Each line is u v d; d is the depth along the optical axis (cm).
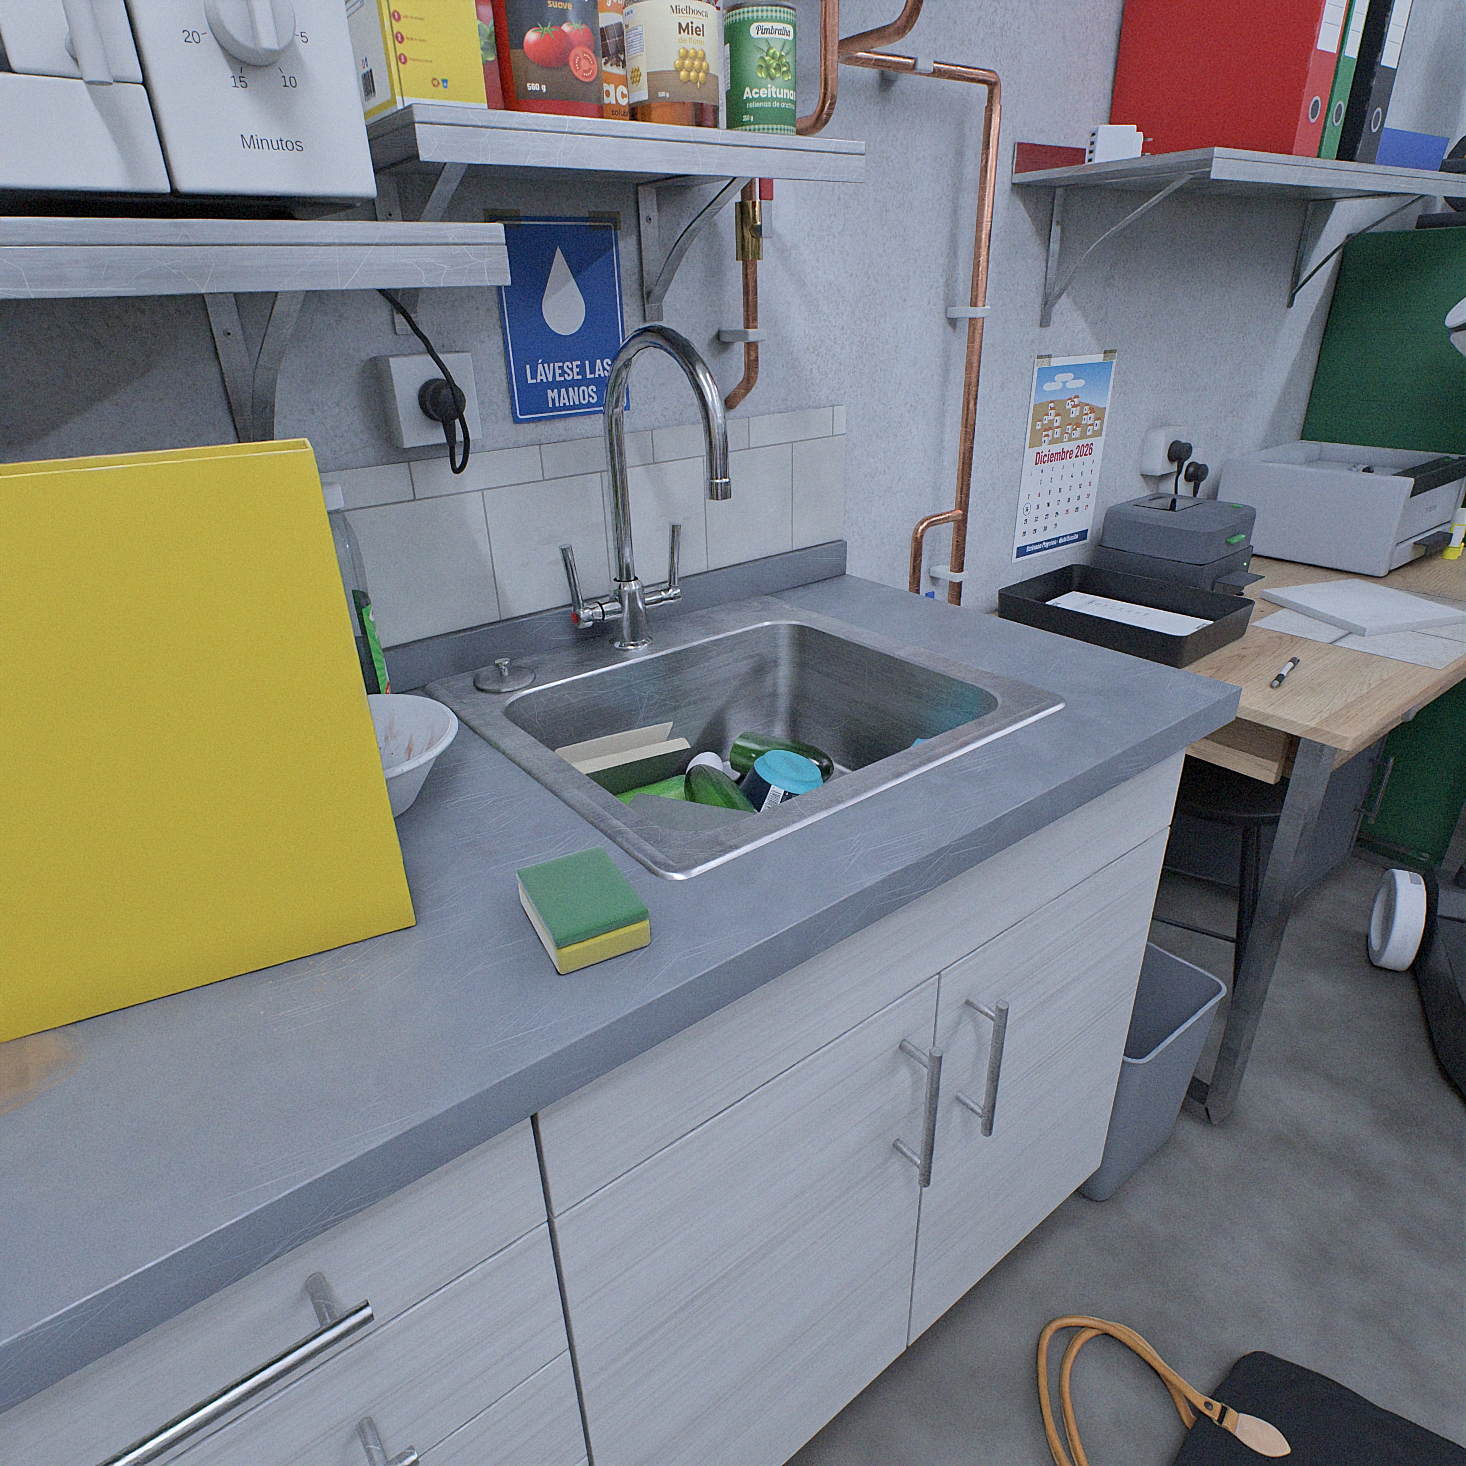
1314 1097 158.8
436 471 96.9
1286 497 184.5
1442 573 178.6
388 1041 53.6
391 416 91.5
